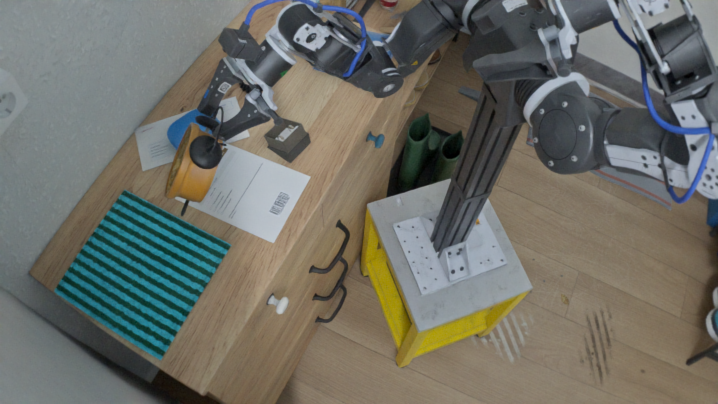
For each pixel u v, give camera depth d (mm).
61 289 871
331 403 1592
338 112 1075
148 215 949
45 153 832
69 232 933
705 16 1629
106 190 980
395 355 1672
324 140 1041
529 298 1766
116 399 475
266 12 1226
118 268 896
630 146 568
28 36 688
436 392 1609
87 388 404
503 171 2025
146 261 904
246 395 1128
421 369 1648
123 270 894
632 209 1944
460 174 1041
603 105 651
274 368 1281
